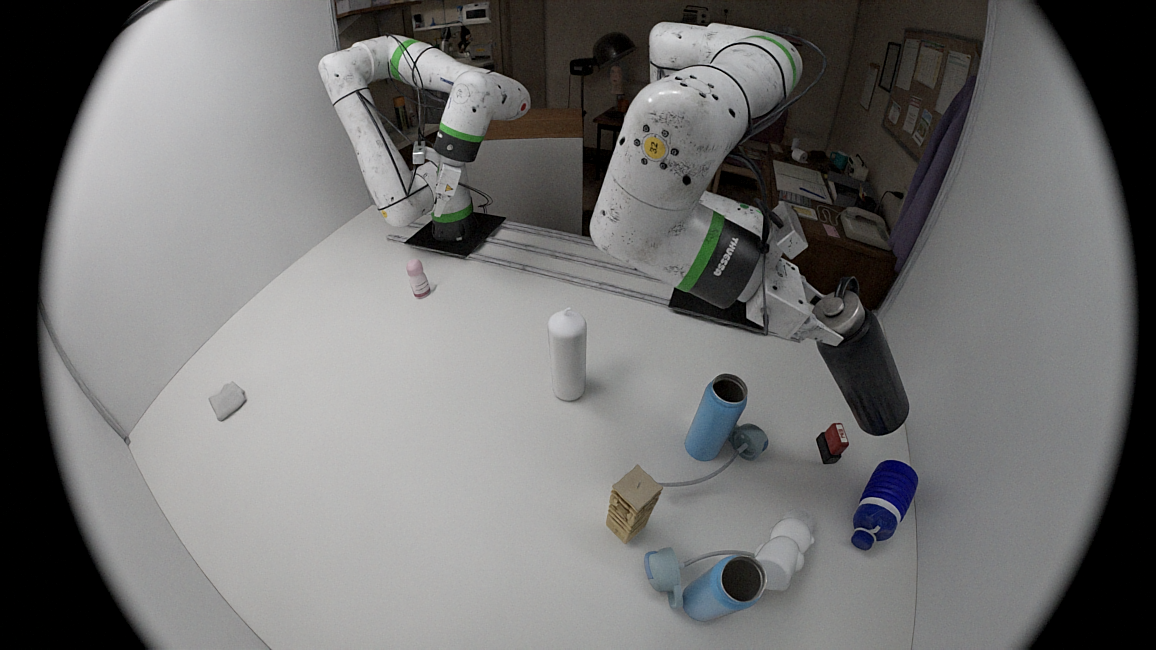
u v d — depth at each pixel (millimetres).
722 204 878
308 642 417
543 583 547
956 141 854
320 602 475
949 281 678
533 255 1187
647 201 374
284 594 468
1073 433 239
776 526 559
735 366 881
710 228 412
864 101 1996
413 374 847
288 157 1027
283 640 405
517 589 538
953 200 683
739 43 460
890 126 1572
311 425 730
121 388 586
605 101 3434
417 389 817
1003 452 395
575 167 2189
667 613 512
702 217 416
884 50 1638
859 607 477
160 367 728
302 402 770
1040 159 353
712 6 2536
